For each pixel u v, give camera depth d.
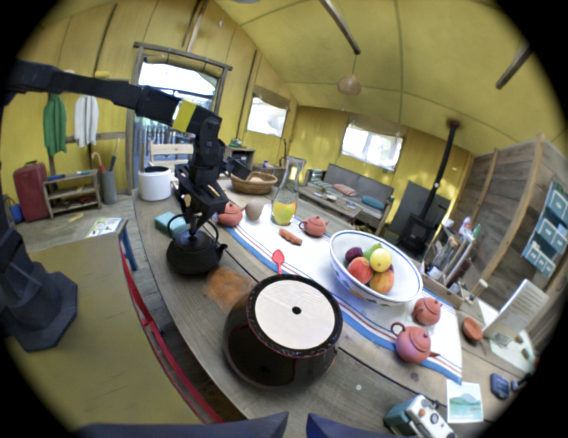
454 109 1.308
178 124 0.182
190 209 0.267
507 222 0.610
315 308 0.199
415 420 0.064
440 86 1.197
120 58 1.026
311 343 0.152
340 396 0.153
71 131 0.994
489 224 0.899
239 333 0.168
